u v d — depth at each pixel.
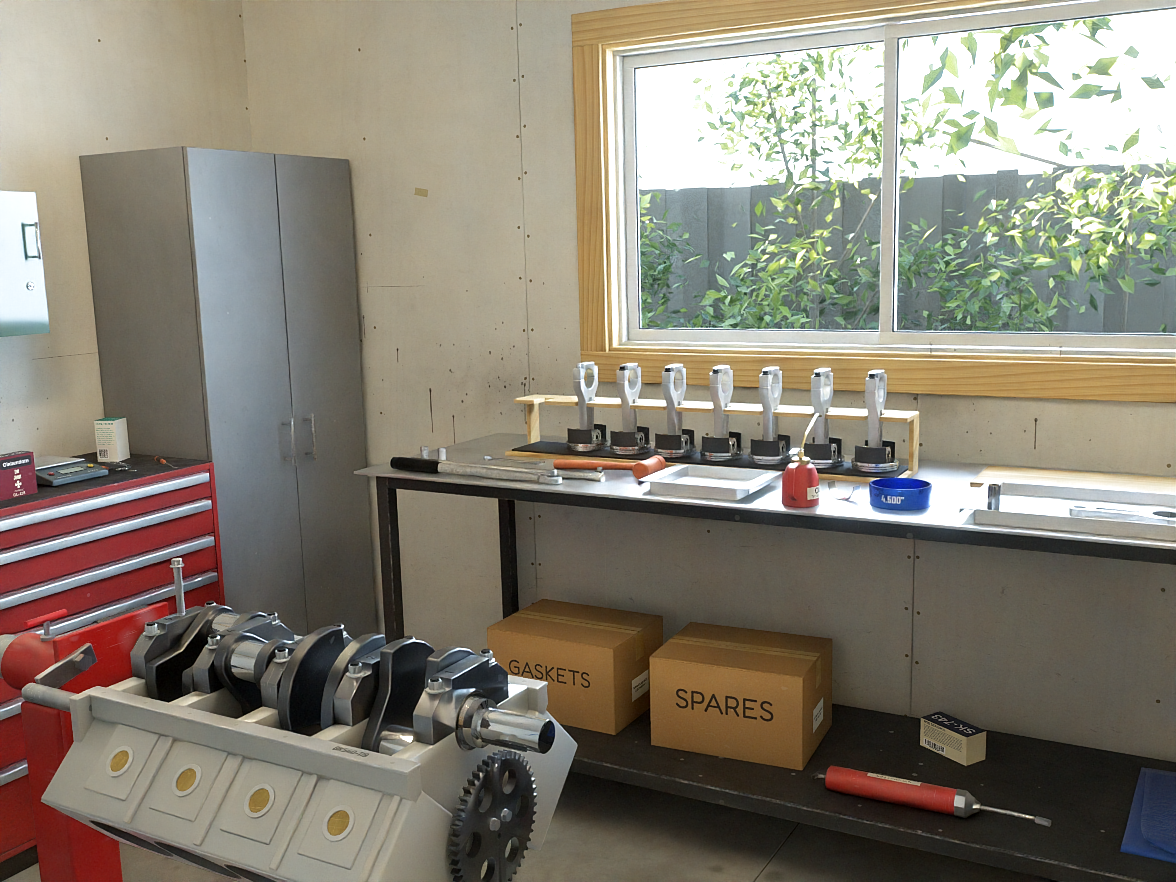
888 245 3.073
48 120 3.355
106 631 1.741
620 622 3.253
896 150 3.028
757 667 2.880
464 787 1.395
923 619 3.142
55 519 2.903
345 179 3.795
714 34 3.164
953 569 3.081
